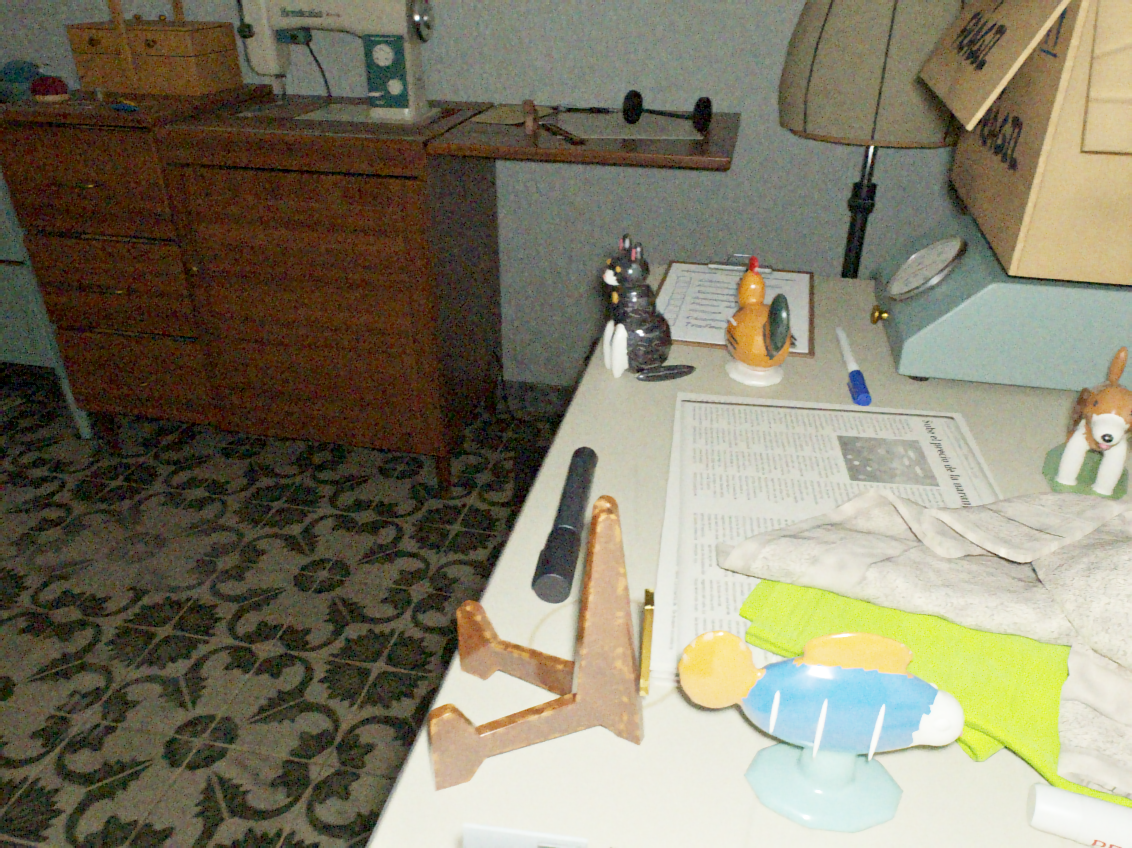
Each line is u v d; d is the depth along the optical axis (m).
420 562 1.666
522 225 1.988
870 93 1.420
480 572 1.640
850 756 0.342
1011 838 0.342
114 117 1.564
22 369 2.413
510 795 0.357
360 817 1.176
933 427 0.613
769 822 0.347
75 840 1.143
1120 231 0.567
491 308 1.992
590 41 1.766
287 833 1.155
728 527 0.505
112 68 1.776
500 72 1.833
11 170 1.661
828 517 0.497
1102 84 0.498
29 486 1.891
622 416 0.648
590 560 0.331
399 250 1.565
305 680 1.396
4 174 1.669
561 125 1.603
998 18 0.639
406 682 1.393
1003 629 0.396
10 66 1.889
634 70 1.775
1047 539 0.435
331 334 1.683
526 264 2.032
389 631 1.497
